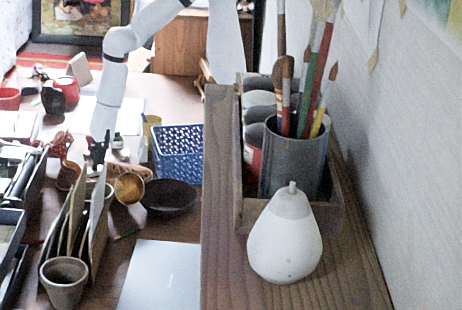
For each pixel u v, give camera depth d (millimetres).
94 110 1913
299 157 771
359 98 919
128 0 5251
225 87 1183
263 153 798
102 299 1673
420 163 655
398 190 722
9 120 2324
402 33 732
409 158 690
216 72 1750
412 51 695
